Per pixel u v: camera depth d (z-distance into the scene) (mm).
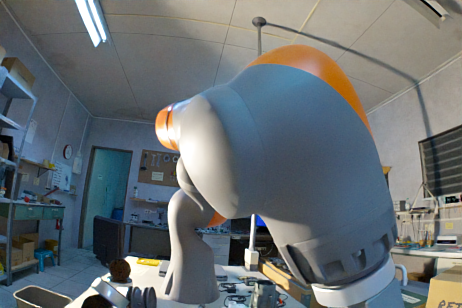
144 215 3795
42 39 1855
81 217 3554
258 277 1057
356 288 115
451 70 1480
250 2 1544
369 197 118
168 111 448
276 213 144
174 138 432
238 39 1997
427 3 988
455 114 1476
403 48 1621
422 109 1947
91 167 3935
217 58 2317
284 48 167
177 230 772
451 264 943
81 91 3131
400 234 2067
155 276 916
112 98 3370
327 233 120
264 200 139
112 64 2457
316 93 128
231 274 1096
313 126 123
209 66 2472
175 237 770
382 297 107
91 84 2924
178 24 1839
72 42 1990
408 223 1962
